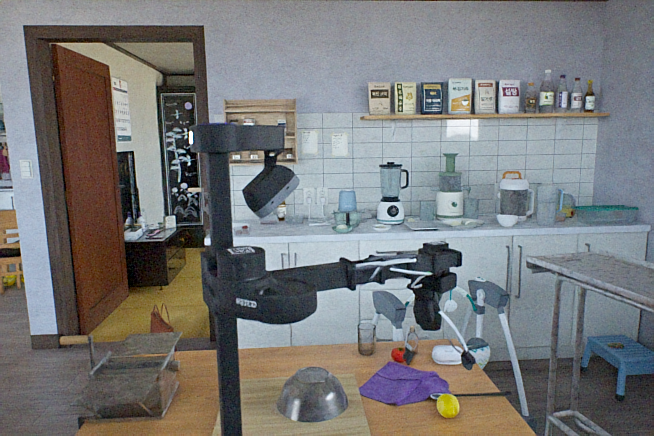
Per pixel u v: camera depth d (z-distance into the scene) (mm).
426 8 3152
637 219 3000
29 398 2678
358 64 3176
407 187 3332
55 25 2994
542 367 2943
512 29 3216
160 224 5148
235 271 814
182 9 3041
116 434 1286
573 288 2917
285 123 3136
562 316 2940
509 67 3255
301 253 2753
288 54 3133
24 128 3083
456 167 3336
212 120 3163
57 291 3259
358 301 2828
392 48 3177
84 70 3599
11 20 2976
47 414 2517
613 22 3170
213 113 3156
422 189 3342
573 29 3247
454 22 3180
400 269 1030
